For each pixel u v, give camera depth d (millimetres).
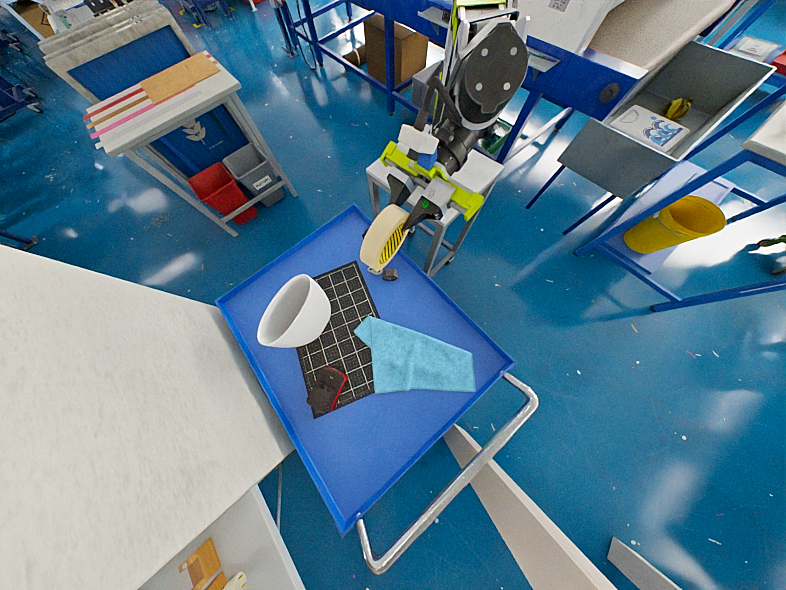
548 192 1686
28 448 237
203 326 625
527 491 1089
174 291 1657
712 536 984
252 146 1640
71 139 2448
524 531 477
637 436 1128
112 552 236
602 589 333
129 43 1137
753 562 947
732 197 1545
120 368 367
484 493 654
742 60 1119
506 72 201
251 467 447
